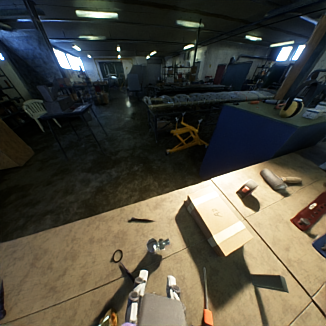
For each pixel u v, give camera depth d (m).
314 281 0.246
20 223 1.086
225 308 0.224
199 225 0.351
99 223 0.365
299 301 0.224
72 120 3.757
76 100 3.871
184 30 5.476
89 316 0.217
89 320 0.213
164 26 4.973
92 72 12.302
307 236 0.321
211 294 0.240
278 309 0.218
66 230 0.348
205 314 0.210
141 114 4.131
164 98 2.409
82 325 0.207
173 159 1.911
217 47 7.150
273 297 0.232
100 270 0.274
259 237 0.325
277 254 0.292
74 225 0.360
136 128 3.044
